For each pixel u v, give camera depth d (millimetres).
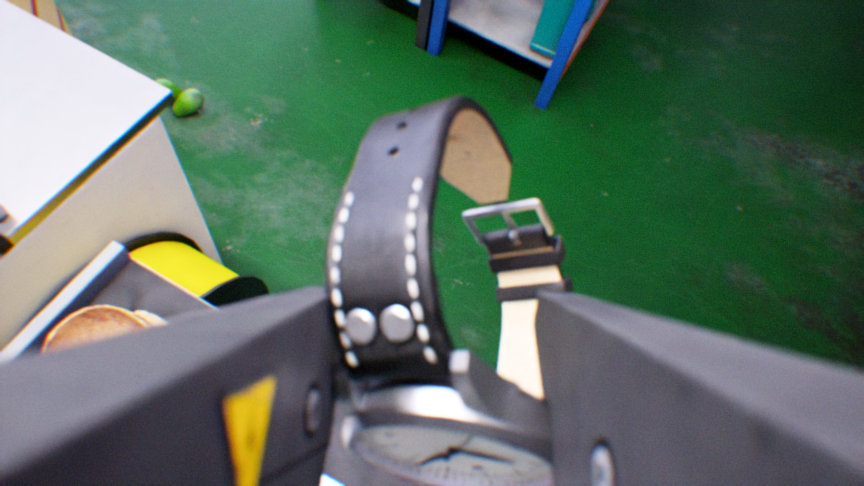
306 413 81
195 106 1694
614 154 1862
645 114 1965
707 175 1867
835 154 1983
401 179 99
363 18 2024
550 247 157
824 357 1599
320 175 1686
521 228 156
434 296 90
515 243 160
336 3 2044
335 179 1686
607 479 64
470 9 1905
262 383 59
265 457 62
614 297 1610
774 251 1753
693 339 62
